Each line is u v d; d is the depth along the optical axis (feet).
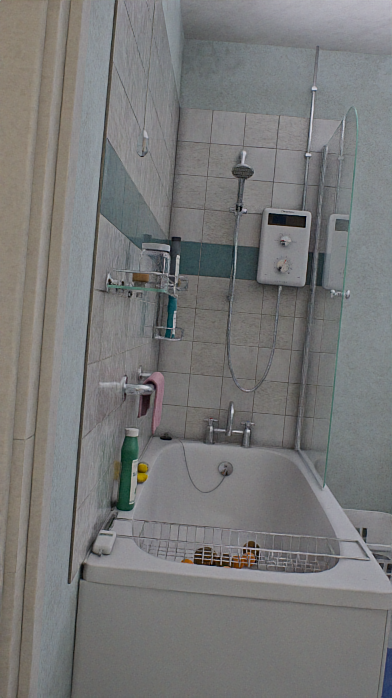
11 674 1.853
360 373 10.519
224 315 10.520
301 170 10.386
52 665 4.380
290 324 10.495
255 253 10.463
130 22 5.063
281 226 10.114
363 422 10.550
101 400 5.316
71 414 4.318
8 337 1.742
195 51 10.381
